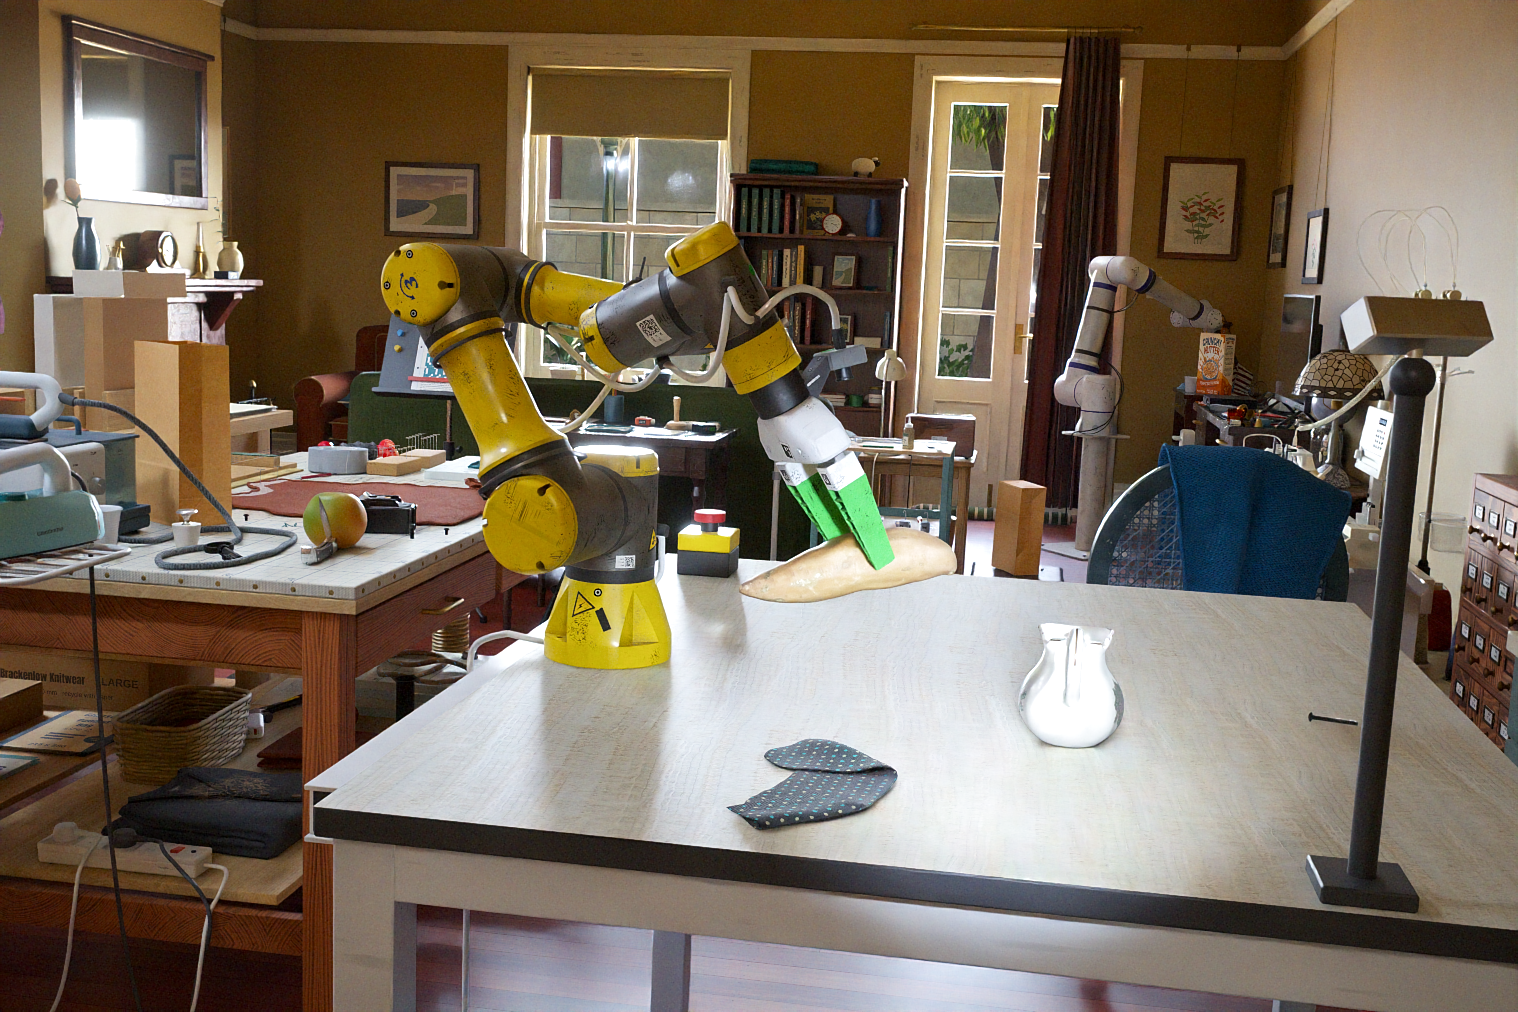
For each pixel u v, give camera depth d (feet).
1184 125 27.321
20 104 21.469
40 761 10.795
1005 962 3.473
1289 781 4.175
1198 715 4.790
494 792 3.823
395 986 3.758
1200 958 3.397
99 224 22.950
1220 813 3.894
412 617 8.702
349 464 11.585
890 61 27.976
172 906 8.192
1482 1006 3.309
